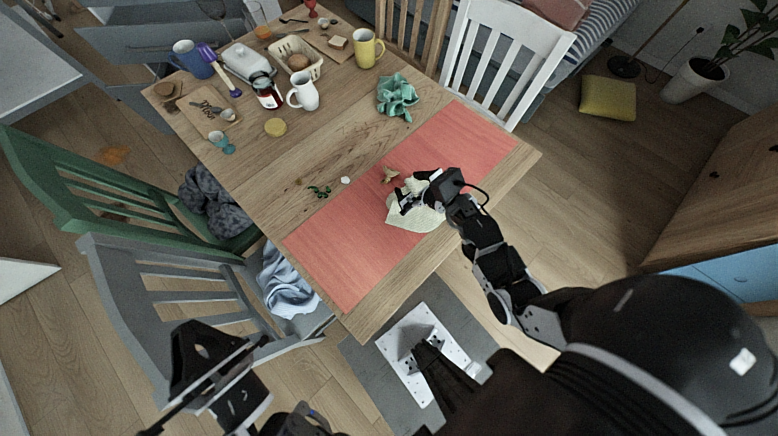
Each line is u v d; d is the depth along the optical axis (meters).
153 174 1.608
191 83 0.874
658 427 0.138
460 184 0.471
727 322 0.148
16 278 1.263
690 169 1.624
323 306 0.882
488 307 1.312
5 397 1.143
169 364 0.432
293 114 0.823
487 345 0.821
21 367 1.210
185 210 1.018
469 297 1.330
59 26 2.150
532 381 0.180
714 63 1.617
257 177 0.735
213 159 0.758
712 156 1.636
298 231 0.670
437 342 0.808
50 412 1.144
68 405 1.154
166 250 0.637
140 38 1.195
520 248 1.429
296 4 2.265
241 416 0.278
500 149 0.768
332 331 1.269
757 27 1.540
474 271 0.460
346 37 0.950
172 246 0.730
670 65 1.904
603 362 0.171
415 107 0.834
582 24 1.380
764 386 0.140
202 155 0.763
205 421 1.132
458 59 1.708
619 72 1.924
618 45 2.034
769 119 1.398
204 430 1.120
